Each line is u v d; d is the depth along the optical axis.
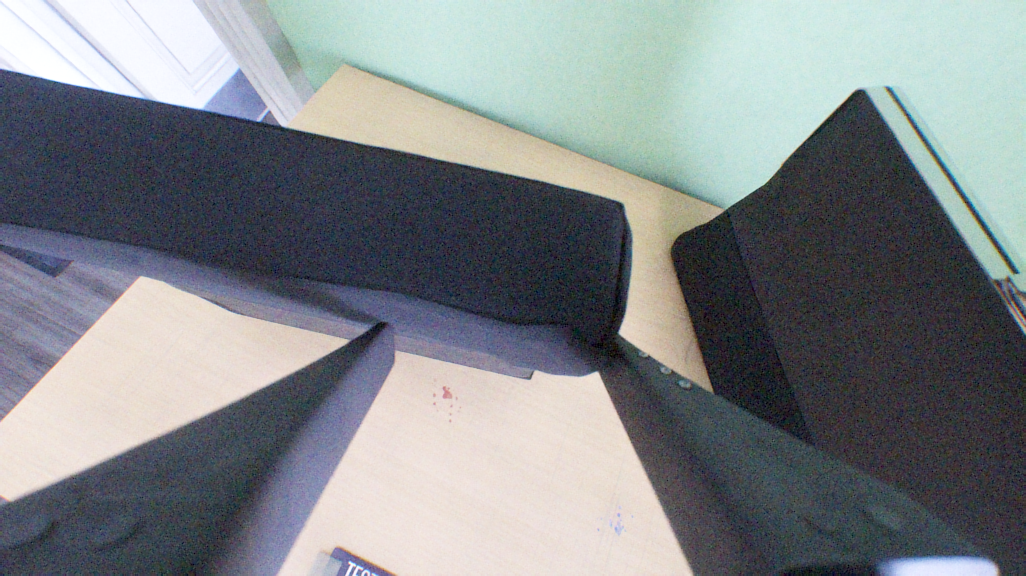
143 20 1.094
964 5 0.203
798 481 0.063
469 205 0.115
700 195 0.392
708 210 0.376
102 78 1.067
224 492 0.056
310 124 0.391
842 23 0.229
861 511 0.057
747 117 0.302
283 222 0.109
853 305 0.194
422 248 0.109
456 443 0.282
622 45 0.295
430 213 0.113
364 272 0.105
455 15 0.333
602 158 0.405
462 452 0.280
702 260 0.305
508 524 0.264
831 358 0.208
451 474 0.274
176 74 1.209
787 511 0.057
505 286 0.105
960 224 0.150
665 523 0.269
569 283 0.107
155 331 0.302
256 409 0.075
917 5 0.210
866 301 0.188
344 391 0.091
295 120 0.392
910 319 0.169
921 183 0.161
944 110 0.245
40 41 0.944
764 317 0.248
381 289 0.104
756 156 0.328
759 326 0.252
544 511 0.268
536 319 0.103
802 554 0.050
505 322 0.102
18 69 0.936
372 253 0.107
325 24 0.406
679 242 0.332
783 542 0.052
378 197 0.114
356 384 0.099
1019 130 0.238
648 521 0.269
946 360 0.158
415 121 0.400
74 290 1.246
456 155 0.386
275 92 0.530
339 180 0.116
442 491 0.269
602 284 0.107
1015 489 0.141
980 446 0.149
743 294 0.265
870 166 0.181
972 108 0.238
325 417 0.081
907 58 0.231
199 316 0.308
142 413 0.279
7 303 1.218
